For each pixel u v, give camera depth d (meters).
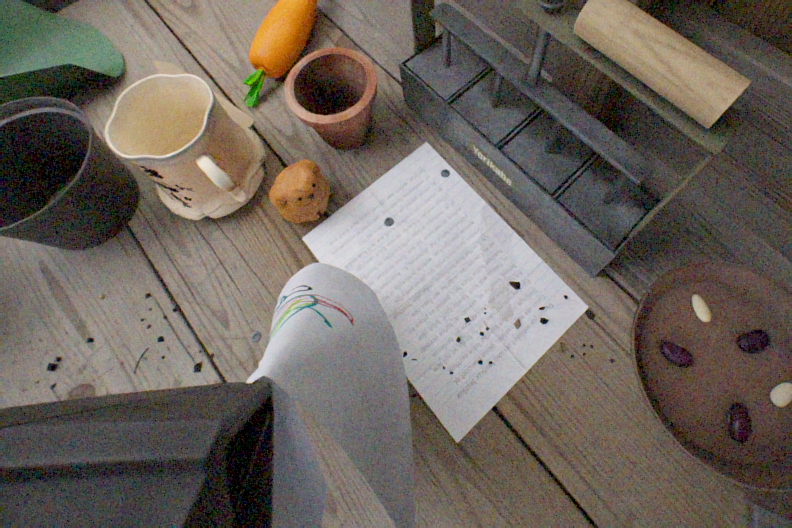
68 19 0.468
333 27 0.464
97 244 0.361
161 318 0.338
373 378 0.220
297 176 0.330
